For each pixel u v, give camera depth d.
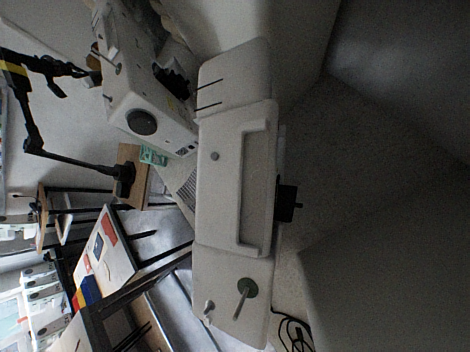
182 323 1.629
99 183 1.797
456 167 0.229
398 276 0.137
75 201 1.764
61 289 1.549
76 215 1.650
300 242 0.362
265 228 0.130
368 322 0.118
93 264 1.042
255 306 0.133
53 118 1.043
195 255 0.166
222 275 0.150
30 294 1.367
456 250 0.121
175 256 1.621
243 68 0.128
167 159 0.574
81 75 0.496
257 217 0.131
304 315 0.361
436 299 0.101
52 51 0.604
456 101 0.181
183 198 0.449
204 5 0.190
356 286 0.160
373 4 0.177
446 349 0.077
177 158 0.509
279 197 0.224
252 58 0.124
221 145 0.146
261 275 0.130
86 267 1.114
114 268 0.866
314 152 0.338
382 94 0.255
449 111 0.195
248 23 0.158
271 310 0.391
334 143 0.318
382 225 0.231
